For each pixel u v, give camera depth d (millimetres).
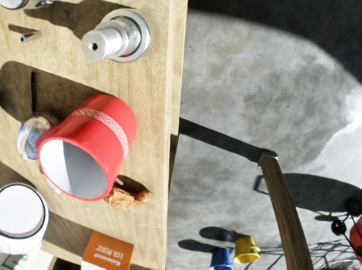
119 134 198
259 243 1999
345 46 895
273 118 1196
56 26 187
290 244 772
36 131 203
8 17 177
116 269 358
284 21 891
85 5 175
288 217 892
